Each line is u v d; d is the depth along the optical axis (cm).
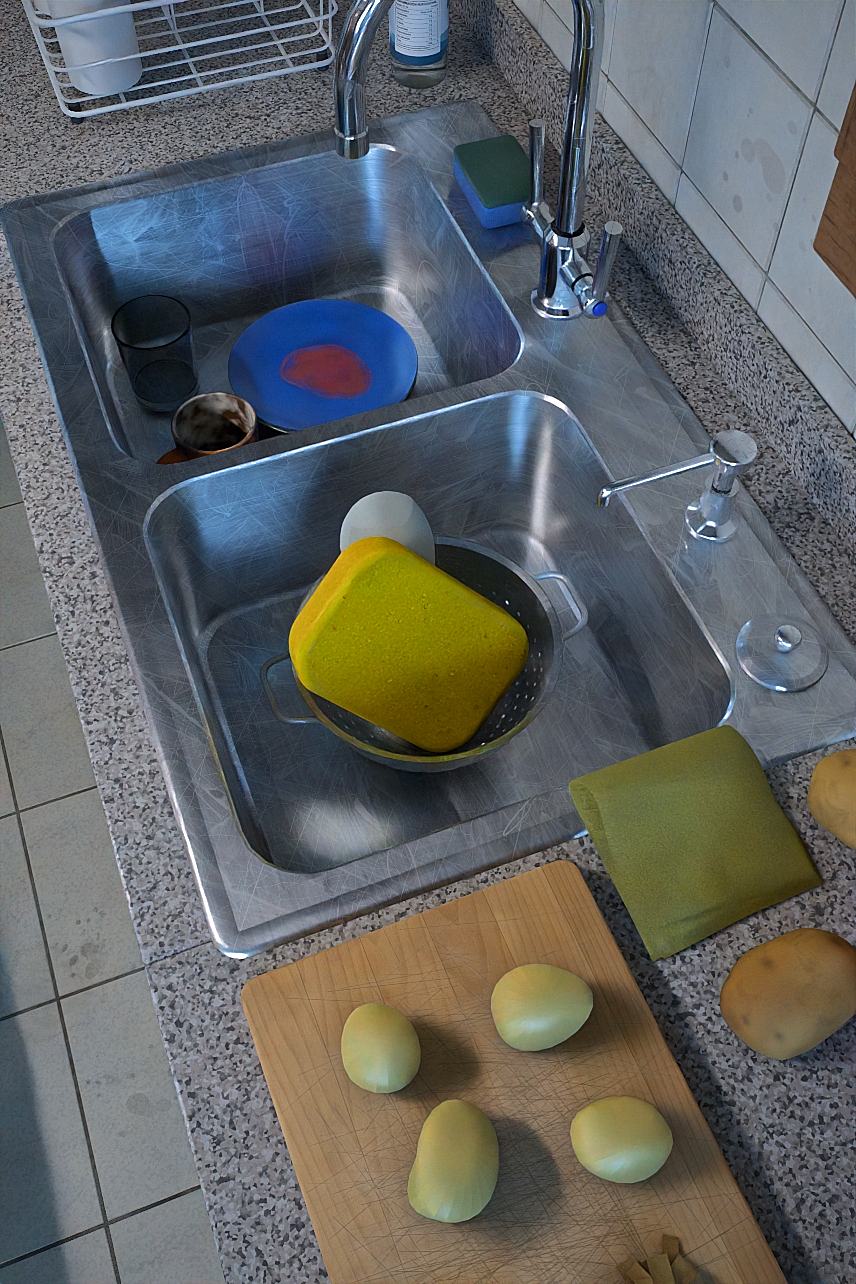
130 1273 148.4
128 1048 163.4
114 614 93.2
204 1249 149.9
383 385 128.5
